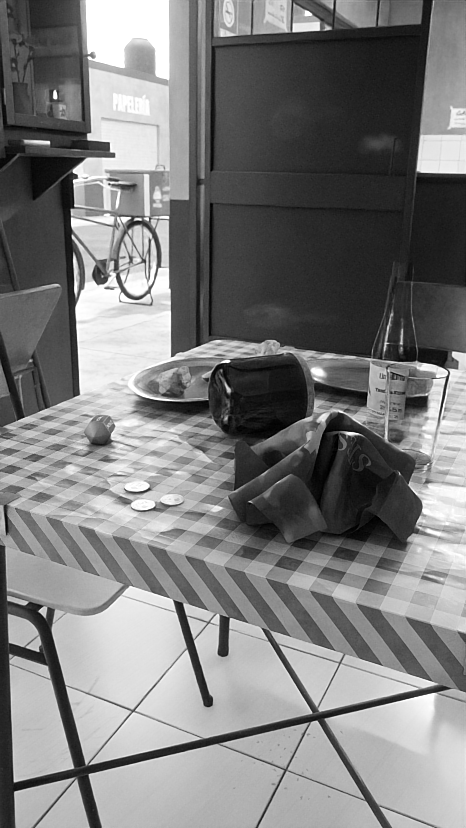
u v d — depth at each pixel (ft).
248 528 2.237
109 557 2.207
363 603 1.857
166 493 2.468
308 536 2.196
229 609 2.046
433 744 4.580
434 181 10.880
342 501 2.248
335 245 10.177
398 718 4.793
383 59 9.207
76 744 3.575
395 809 4.101
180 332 11.693
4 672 2.958
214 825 3.973
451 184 10.831
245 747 4.520
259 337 11.113
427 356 11.542
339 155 9.794
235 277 10.997
